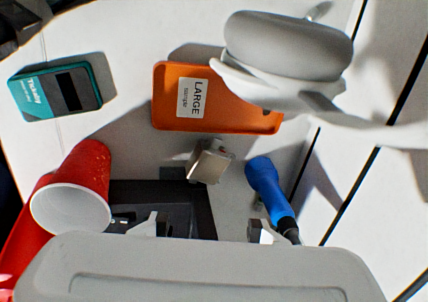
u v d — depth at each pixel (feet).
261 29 0.381
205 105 1.028
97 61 0.901
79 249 0.479
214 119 1.071
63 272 0.419
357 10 0.893
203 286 0.436
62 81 0.874
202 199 1.180
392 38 0.751
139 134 1.102
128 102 1.011
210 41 0.925
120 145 1.119
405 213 0.719
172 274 0.446
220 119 1.075
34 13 0.769
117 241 0.514
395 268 0.741
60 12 0.724
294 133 1.228
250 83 0.417
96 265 0.446
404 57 0.713
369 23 0.841
